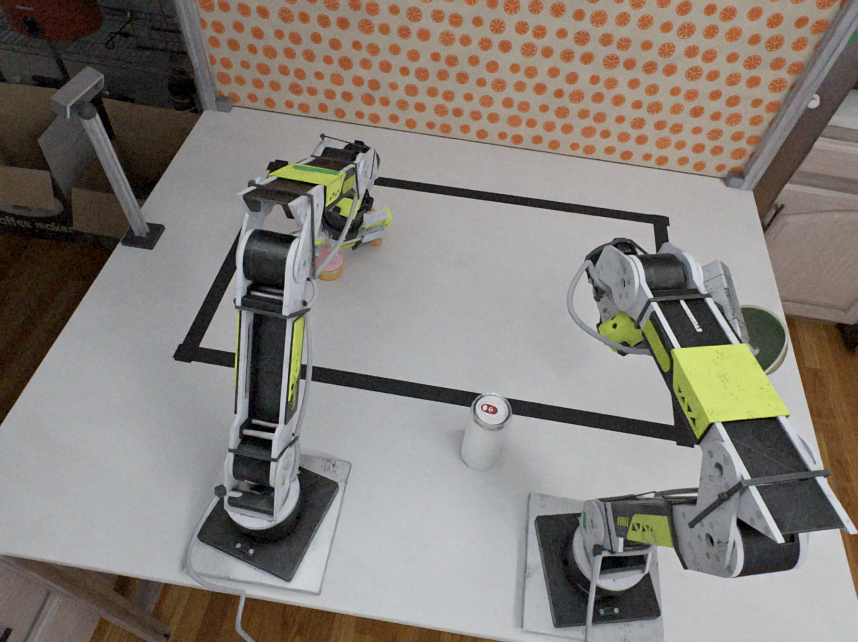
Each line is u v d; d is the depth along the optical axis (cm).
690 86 121.8
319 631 159.0
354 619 161.2
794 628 81.4
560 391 101.1
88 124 94.5
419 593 80.8
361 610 79.1
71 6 204.0
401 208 124.9
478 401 82.4
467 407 98.1
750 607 82.6
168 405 94.7
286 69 131.9
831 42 108.5
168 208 120.3
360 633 159.4
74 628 134.4
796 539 45.7
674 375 51.2
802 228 188.7
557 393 100.9
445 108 133.9
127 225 208.6
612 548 68.4
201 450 90.7
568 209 128.2
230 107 139.8
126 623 130.6
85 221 209.8
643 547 68.8
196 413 94.2
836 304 212.4
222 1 121.8
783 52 113.9
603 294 67.7
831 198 178.4
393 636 159.5
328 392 98.0
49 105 215.6
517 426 96.7
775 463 44.7
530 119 133.0
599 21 114.3
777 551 45.5
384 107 136.0
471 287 113.4
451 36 120.7
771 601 83.3
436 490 89.5
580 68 122.1
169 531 83.4
